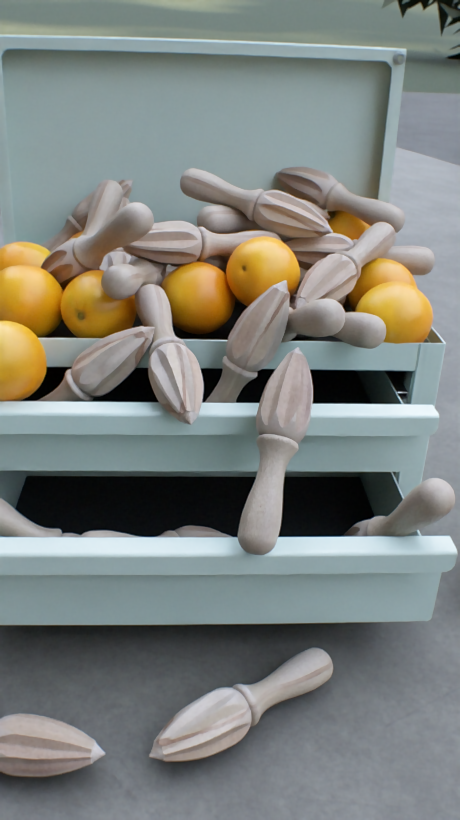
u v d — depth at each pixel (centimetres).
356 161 80.7
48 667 57.4
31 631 60.8
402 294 62.2
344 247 70.0
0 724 48.2
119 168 79.7
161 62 75.3
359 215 75.1
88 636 60.6
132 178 80.3
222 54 75.3
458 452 89.8
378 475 69.7
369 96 77.8
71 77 75.5
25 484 73.2
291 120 78.5
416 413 57.5
